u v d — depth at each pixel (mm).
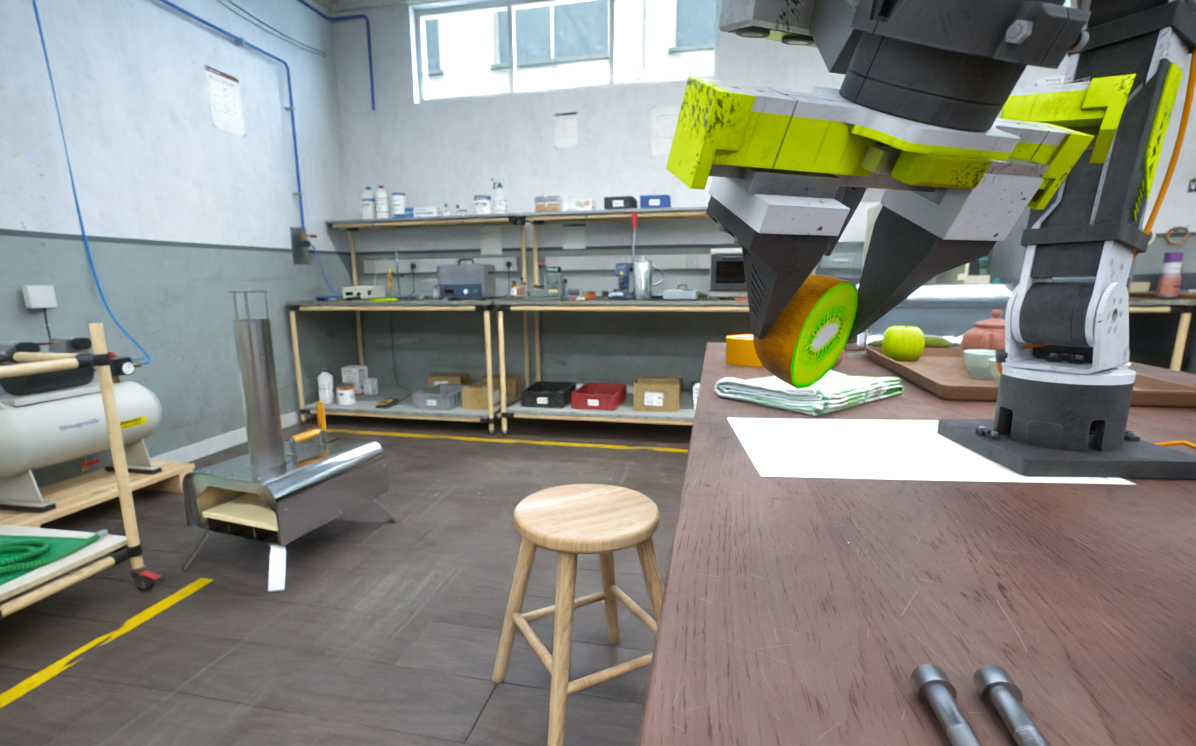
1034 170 238
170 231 2805
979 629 282
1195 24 473
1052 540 375
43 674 1362
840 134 209
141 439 2408
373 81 3921
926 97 197
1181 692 243
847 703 234
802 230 218
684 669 256
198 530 2122
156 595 1686
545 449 3105
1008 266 2930
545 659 1105
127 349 2617
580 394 3306
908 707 232
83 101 2423
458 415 3411
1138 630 282
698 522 410
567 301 3137
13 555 1595
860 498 449
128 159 2601
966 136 201
